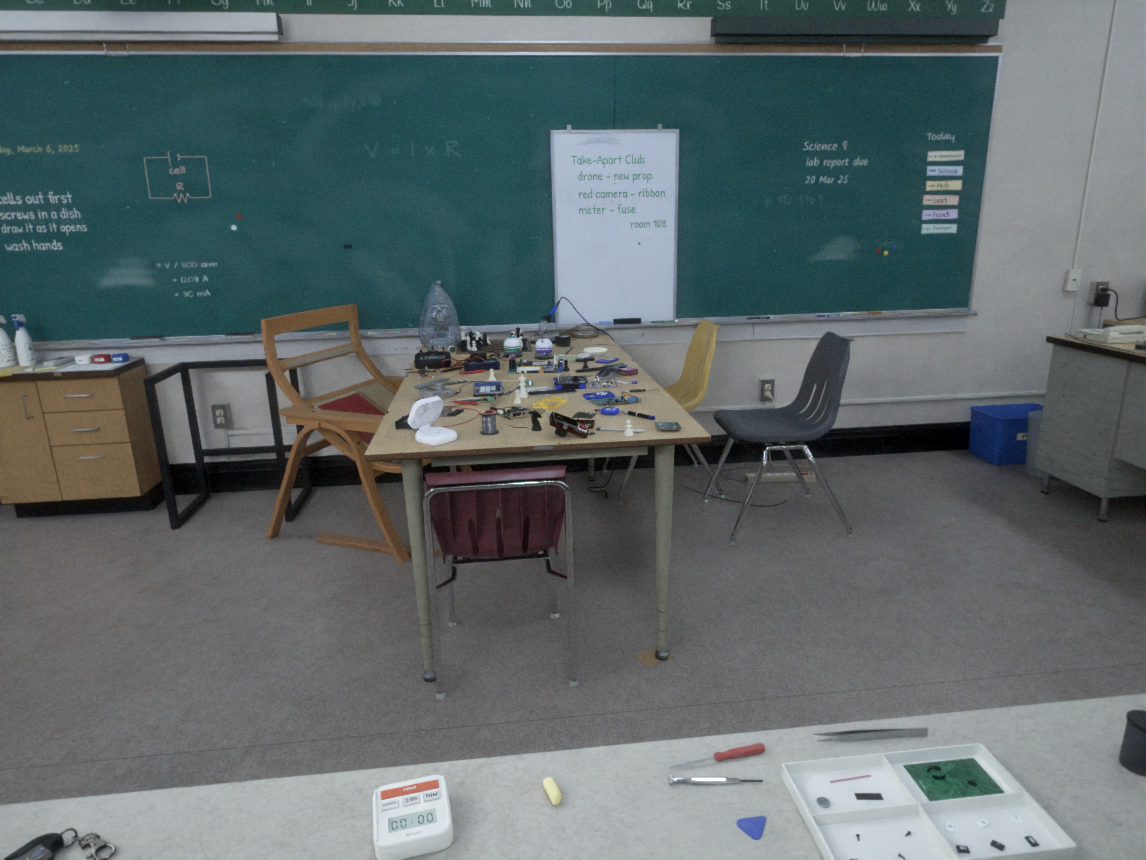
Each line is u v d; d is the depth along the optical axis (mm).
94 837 672
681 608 2541
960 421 4121
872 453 4092
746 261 3727
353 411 3151
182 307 3478
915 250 3812
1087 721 802
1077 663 2189
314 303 3541
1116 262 3971
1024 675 2138
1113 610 2471
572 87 3414
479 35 3322
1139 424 2923
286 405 3669
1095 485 3137
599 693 2098
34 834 683
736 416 3222
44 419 3281
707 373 3411
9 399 3236
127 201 3329
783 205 3672
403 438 2005
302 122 3324
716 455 3991
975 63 3593
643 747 777
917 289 3870
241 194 3375
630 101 3459
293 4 3204
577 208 3547
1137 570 2738
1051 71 3657
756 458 4023
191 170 3325
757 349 3871
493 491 1971
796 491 3584
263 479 3741
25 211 3293
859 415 4040
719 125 3534
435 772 749
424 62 3315
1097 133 3768
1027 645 2284
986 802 687
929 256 3829
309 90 3293
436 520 2008
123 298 3437
